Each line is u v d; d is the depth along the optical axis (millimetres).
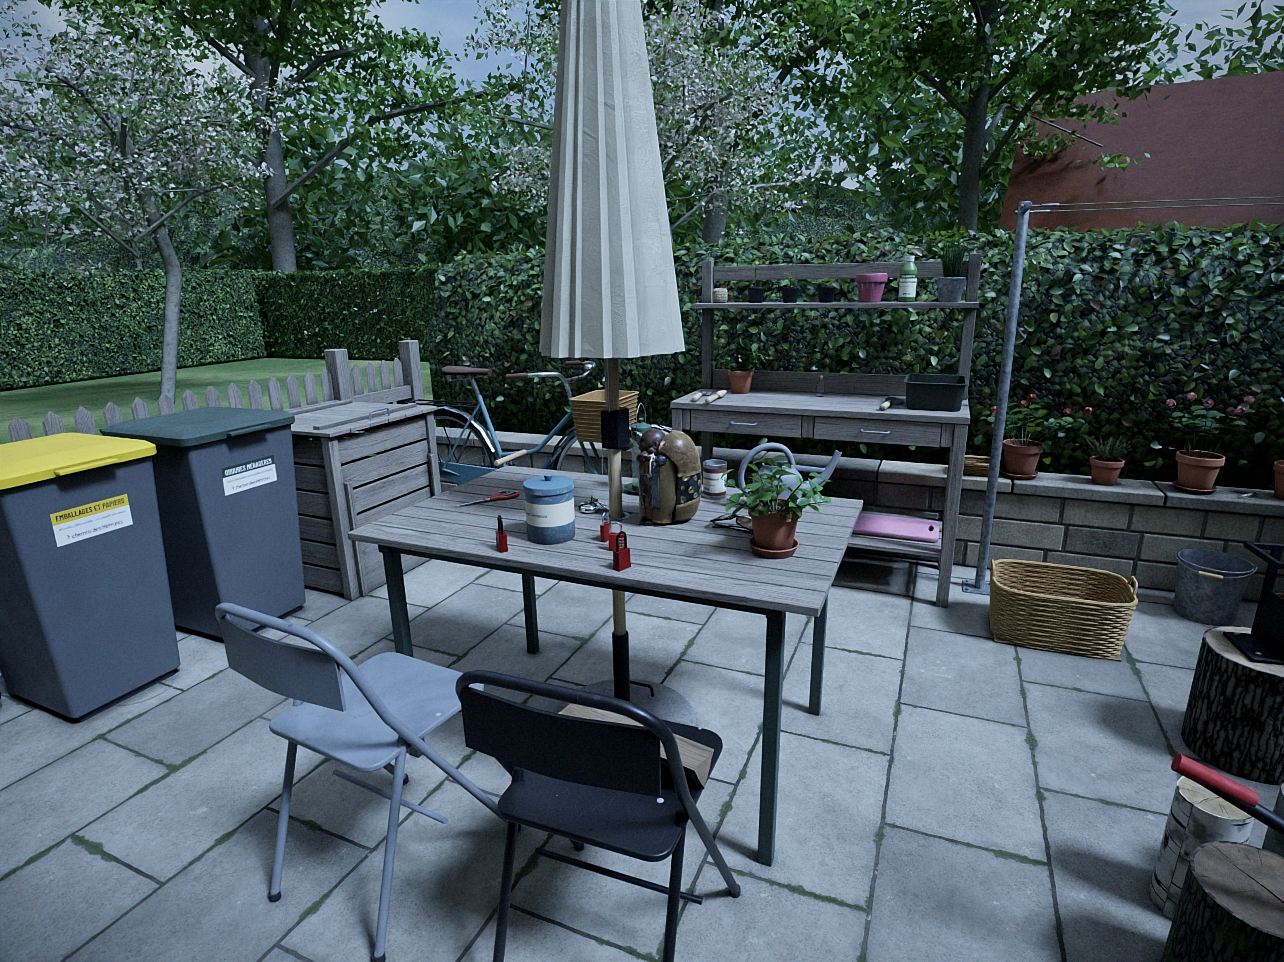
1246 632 2069
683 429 3338
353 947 1504
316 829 1846
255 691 2501
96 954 1481
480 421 5098
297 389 3704
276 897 1619
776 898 1611
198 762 2118
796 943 1496
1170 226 3506
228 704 2422
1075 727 2195
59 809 1917
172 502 2680
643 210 1705
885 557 3603
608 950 1491
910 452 3951
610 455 1966
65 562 2197
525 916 1578
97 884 1666
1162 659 2568
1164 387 3386
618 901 1614
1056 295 3511
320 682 1314
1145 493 3051
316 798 1962
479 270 4972
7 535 2069
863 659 2636
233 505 2735
